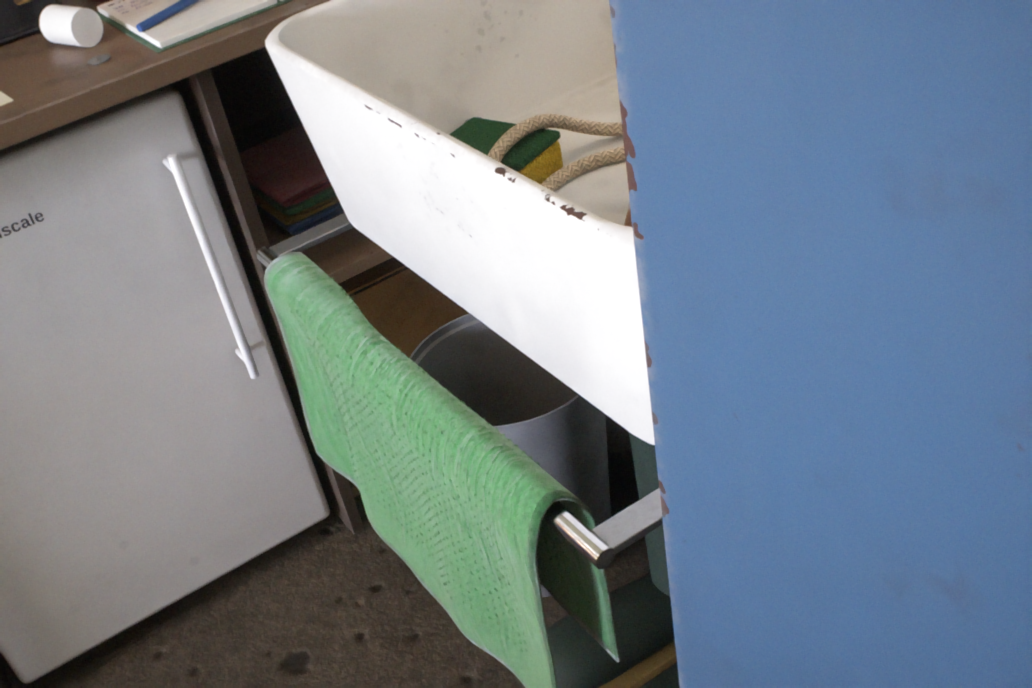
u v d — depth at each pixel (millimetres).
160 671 1522
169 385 1393
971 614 330
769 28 288
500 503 669
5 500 1343
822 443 353
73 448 1361
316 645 1508
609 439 1636
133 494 1437
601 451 1416
